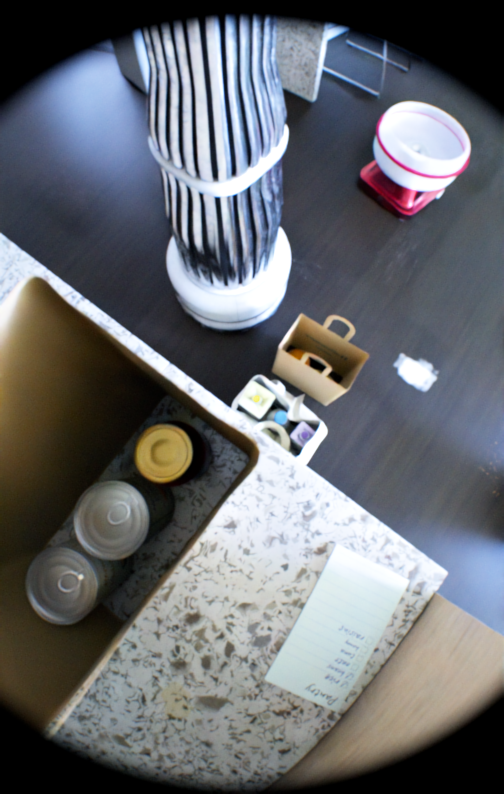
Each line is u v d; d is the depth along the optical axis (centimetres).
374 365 139.3
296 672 38.3
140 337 141.7
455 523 128.2
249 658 39.1
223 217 82.4
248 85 55.8
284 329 142.0
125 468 43.0
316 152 158.1
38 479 29.3
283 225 150.6
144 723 37.5
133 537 31.1
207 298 119.1
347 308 143.6
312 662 38.5
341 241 149.1
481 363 139.3
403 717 30.0
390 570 40.8
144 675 38.6
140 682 38.5
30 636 27.9
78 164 158.1
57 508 37.3
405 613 39.8
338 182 154.8
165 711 37.8
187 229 91.2
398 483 131.1
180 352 140.5
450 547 126.7
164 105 60.3
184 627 39.7
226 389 137.8
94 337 23.7
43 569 30.6
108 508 31.6
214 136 63.1
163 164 74.3
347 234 149.8
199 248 95.0
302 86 159.2
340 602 39.8
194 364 139.6
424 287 145.3
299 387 135.7
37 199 154.7
